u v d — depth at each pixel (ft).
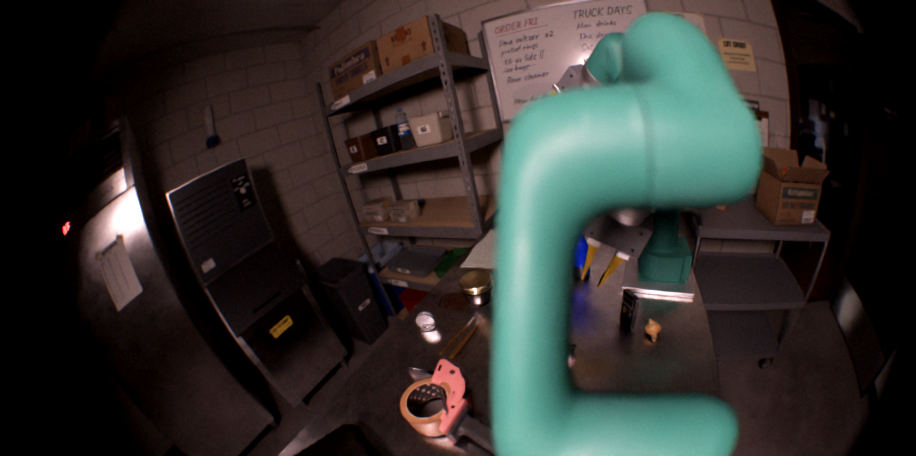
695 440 0.280
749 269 3.128
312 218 7.155
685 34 0.363
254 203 3.925
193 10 1.527
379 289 6.507
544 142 0.438
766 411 1.934
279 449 3.119
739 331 3.265
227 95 4.208
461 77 4.547
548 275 0.436
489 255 3.063
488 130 4.456
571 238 0.472
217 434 2.109
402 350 1.939
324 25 5.163
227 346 4.380
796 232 1.795
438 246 6.648
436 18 2.818
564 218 0.451
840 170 4.683
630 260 2.321
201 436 1.768
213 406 2.282
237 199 3.587
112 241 1.014
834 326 1.887
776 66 1.917
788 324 2.997
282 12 3.757
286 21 4.254
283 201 6.251
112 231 1.017
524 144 0.456
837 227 3.975
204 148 3.924
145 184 2.289
